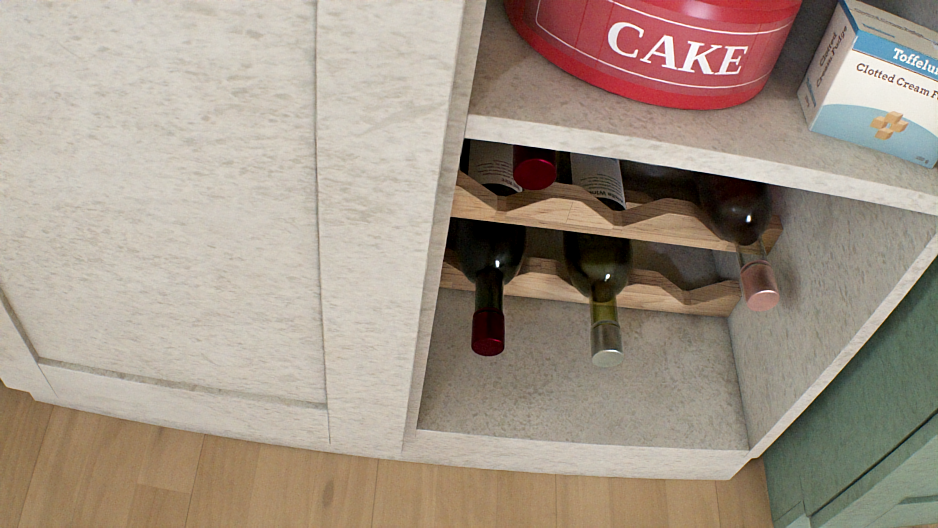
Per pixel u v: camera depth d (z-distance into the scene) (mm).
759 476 804
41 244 491
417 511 735
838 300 592
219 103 390
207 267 502
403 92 373
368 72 364
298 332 557
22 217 468
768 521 766
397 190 427
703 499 779
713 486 791
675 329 814
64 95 384
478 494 756
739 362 783
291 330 556
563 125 413
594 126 416
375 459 767
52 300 546
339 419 646
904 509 643
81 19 344
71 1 335
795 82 488
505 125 413
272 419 656
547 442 707
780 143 435
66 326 575
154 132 407
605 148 422
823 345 608
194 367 609
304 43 360
